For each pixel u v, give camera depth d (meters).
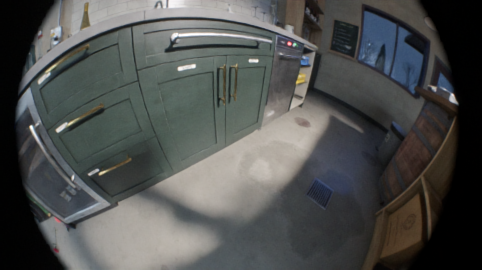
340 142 1.128
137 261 0.255
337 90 2.071
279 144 1.084
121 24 0.182
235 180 0.788
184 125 0.589
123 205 0.498
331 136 1.210
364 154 0.959
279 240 0.471
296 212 0.598
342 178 0.759
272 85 0.917
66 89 0.127
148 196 0.606
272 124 1.330
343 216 0.508
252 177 0.811
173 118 0.529
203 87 0.559
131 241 0.338
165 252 0.362
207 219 0.565
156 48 0.332
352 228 0.415
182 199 0.642
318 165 0.888
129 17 0.187
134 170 0.479
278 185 0.761
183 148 0.651
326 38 1.757
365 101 1.625
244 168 0.870
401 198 0.228
